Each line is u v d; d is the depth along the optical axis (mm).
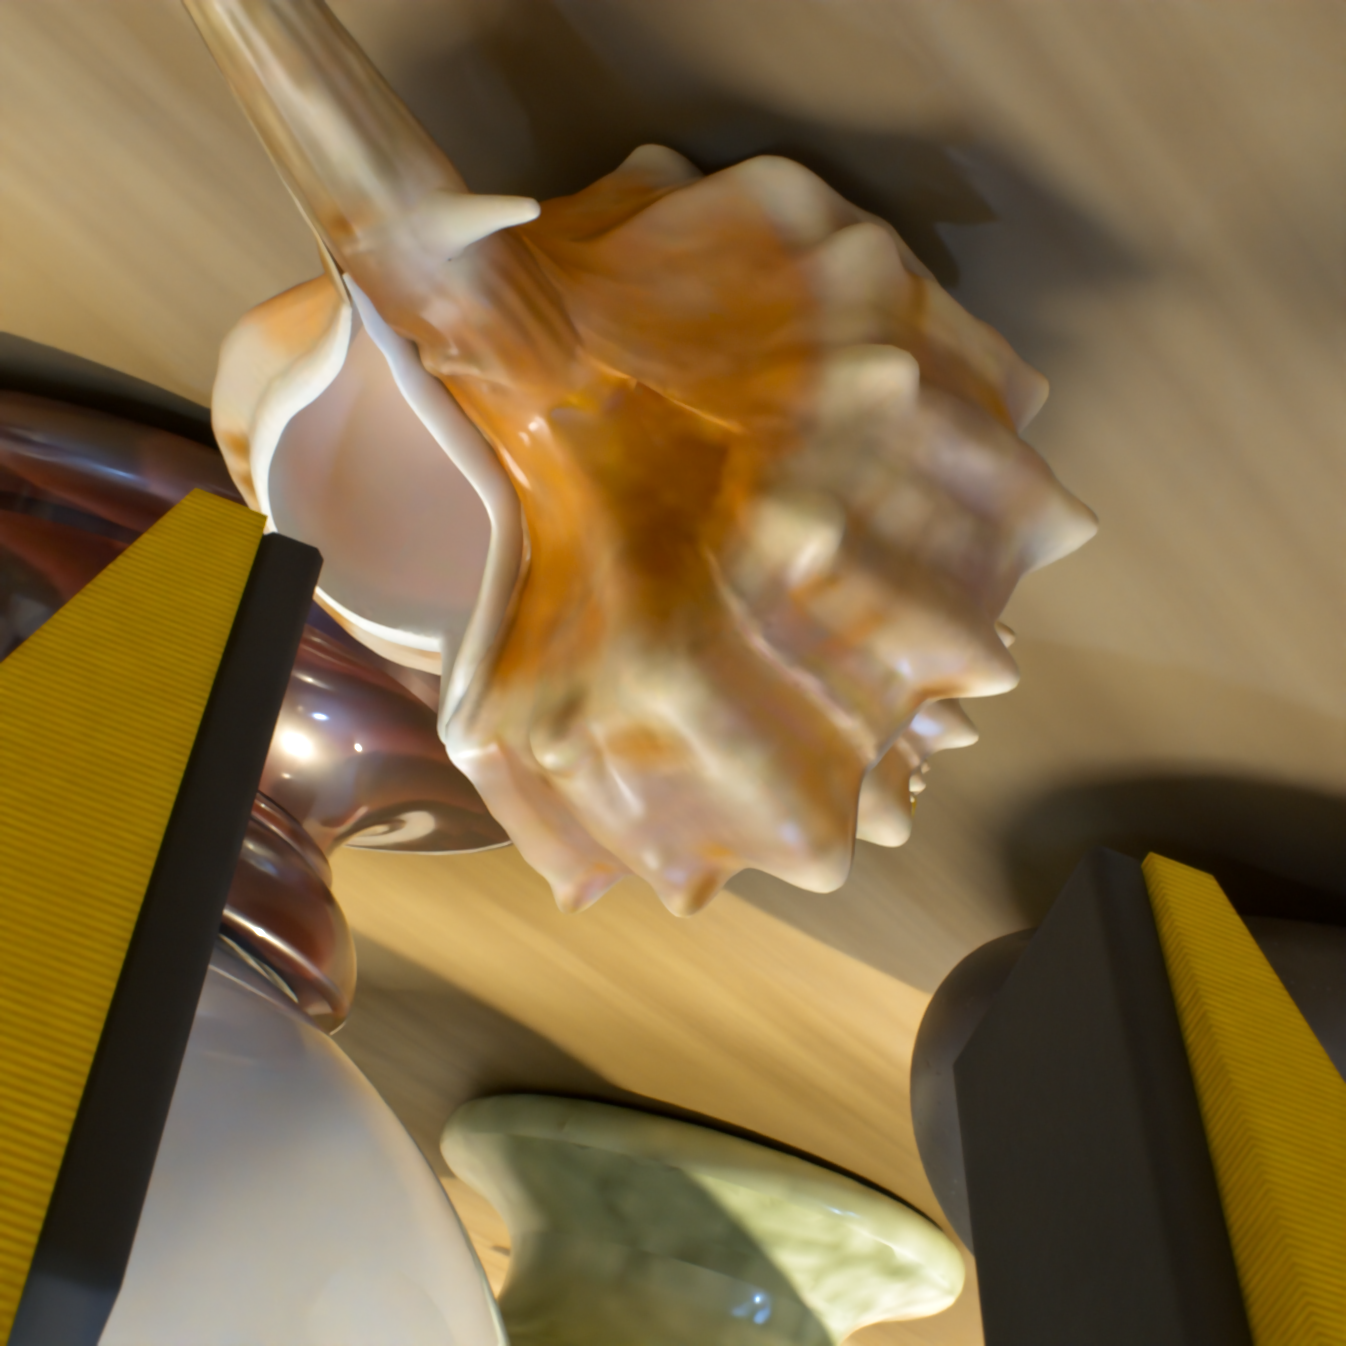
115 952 54
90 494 133
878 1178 244
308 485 102
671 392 90
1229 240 95
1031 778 146
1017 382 96
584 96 99
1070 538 93
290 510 101
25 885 55
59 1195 51
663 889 93
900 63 91
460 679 94
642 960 201
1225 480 111
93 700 63
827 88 94
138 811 59
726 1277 246
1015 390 96
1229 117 88
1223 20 84
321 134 82
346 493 104
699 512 89
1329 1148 69
